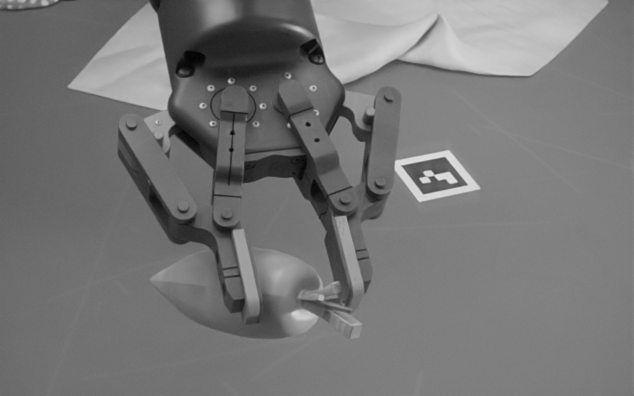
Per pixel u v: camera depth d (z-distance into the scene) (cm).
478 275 85.5
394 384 77.0
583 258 87.7
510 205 91.9
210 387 75.7
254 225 88.0
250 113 58.4
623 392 77.8
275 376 76.8
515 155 96.8
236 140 56.9
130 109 98.0
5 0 108.5
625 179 95.4
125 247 85.2
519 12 114.3
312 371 77.3
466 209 91.1
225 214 55.4
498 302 83.5
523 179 94.5
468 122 99.9
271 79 59.5
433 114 100.5
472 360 79.1
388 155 58.3
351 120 60.6
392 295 83.3
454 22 112.0
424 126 99.1
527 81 105.4
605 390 77.8
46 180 90.3
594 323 82.5
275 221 88.5
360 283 55.1
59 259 83.8
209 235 55.9
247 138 57.8
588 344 80.9
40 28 106.5
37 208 87.8
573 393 77.4
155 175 56.0
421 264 86.0
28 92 98.9
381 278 84.5
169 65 59.9
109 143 94.3
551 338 81.1
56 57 103.1
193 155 93.9
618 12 115.9
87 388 74.9
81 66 102.3
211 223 55.8
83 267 83.3
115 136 95.1
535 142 98.4
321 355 78.5
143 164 56.2
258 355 78.1
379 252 86.7
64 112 97.1
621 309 83.8
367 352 79.0
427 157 95.8
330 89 59.8
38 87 99.5
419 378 77.5
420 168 94.6
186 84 58.7
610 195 93.7
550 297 84.3
